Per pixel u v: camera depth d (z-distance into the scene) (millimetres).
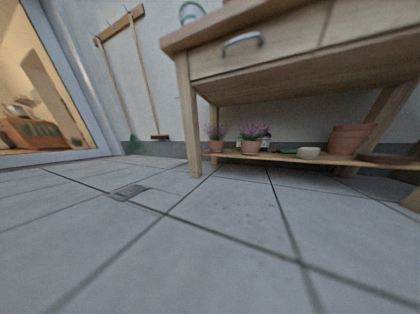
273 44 304
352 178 632
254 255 222
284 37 291
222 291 170
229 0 315
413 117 525
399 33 233
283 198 428
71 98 1134
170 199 428
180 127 1076
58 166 941
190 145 557
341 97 586
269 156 511
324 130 670
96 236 268
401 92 445
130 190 492
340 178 633
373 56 291
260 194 460
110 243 250
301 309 152
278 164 862
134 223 308
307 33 274
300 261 213
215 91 505
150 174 725
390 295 166
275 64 326
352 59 302
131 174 726
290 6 262
